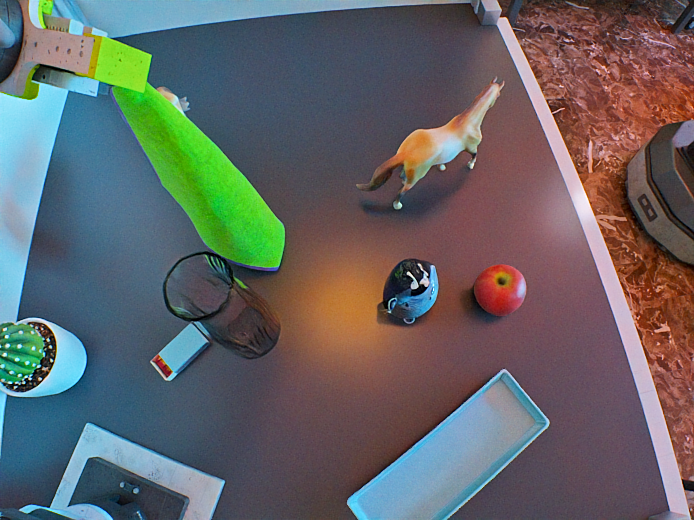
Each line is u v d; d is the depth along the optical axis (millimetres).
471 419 481
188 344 507
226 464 465
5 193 533
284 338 526
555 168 633
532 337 525
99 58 172
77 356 478
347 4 776
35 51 184
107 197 611
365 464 466
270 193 612
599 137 1538
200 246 577
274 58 728
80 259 569
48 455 463
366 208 602
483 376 506
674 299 1270
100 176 627
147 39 756
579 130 1550
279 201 606
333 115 672
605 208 1408
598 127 1559
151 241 581
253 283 555
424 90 696
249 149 645
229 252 502
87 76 175
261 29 762
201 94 694
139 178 624
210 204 418
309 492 454
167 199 609
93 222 593
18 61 189
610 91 1642
